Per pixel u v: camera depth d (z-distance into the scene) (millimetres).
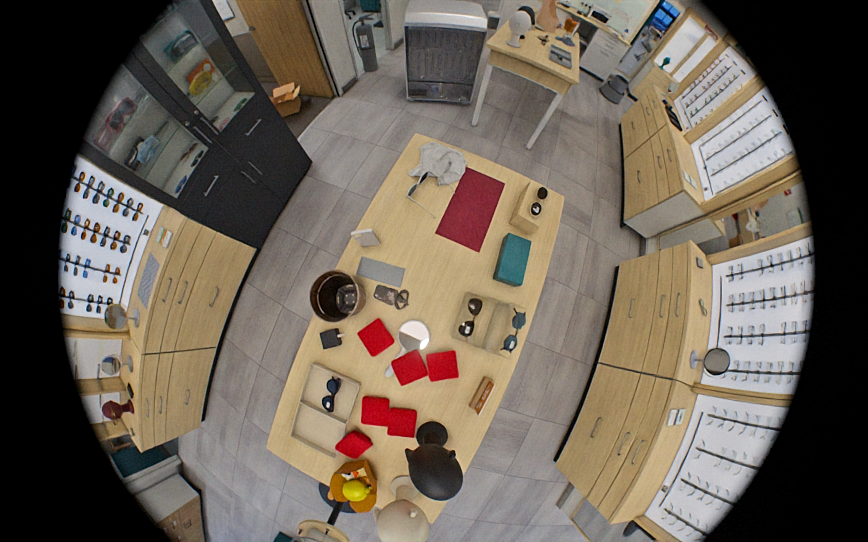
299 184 1788
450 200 830
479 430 664
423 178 827
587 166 2022
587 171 2005
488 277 777
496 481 1356
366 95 2064
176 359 922
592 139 2133
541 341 1618
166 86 365
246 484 1158
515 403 1509
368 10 2652
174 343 902
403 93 2088
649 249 1722
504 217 829
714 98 790
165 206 781
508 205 841
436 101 2066
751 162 546
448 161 812
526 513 1274
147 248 751
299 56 1474
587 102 2314
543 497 1316
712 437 491
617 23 1624
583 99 2321
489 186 854
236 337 1475
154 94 328
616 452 899
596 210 1906
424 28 1243
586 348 1621
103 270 434
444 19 1164
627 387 1103
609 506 674
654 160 1451
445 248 790
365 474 577
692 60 1229
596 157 2068
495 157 1947
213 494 1032
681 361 791
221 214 1083
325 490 1236
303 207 1743
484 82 1498
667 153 1245
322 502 1219
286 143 1361
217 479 1106
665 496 527
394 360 675
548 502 1301
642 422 854
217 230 1127
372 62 2051
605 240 1842
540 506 1292
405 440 644
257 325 1514
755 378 378
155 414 673
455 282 767
